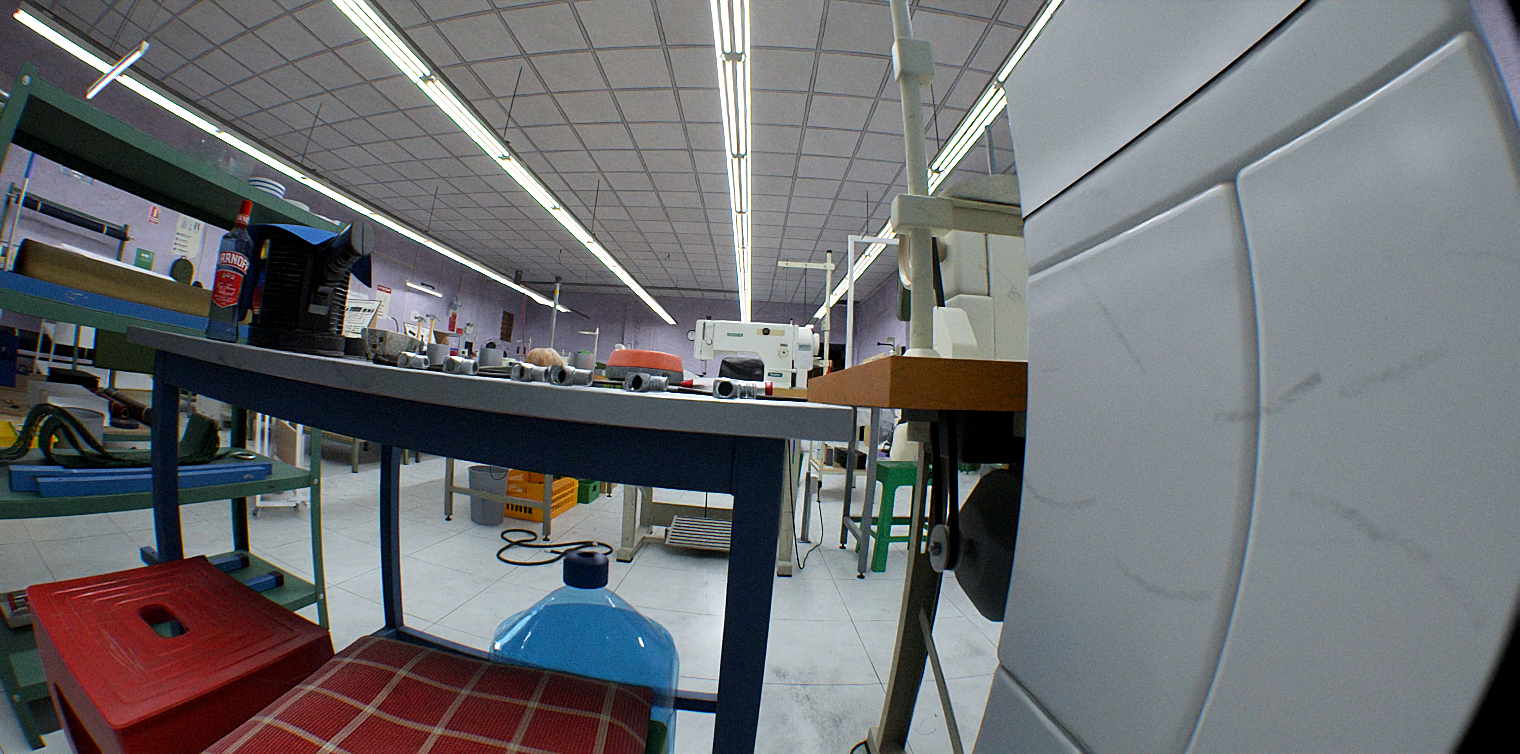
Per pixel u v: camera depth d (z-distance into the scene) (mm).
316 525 920
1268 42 82
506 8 3047
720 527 2173
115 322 431
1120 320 187
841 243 8210
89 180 2288
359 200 4869
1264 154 97
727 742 276
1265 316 101
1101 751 127
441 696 249
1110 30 172
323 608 892
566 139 5171
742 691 282
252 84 3418
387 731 197
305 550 1302
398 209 7481
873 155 5072
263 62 3131
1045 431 247
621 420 280
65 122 313
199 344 315
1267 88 88
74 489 319
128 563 678
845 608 1509
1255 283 106
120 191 2743
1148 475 156
